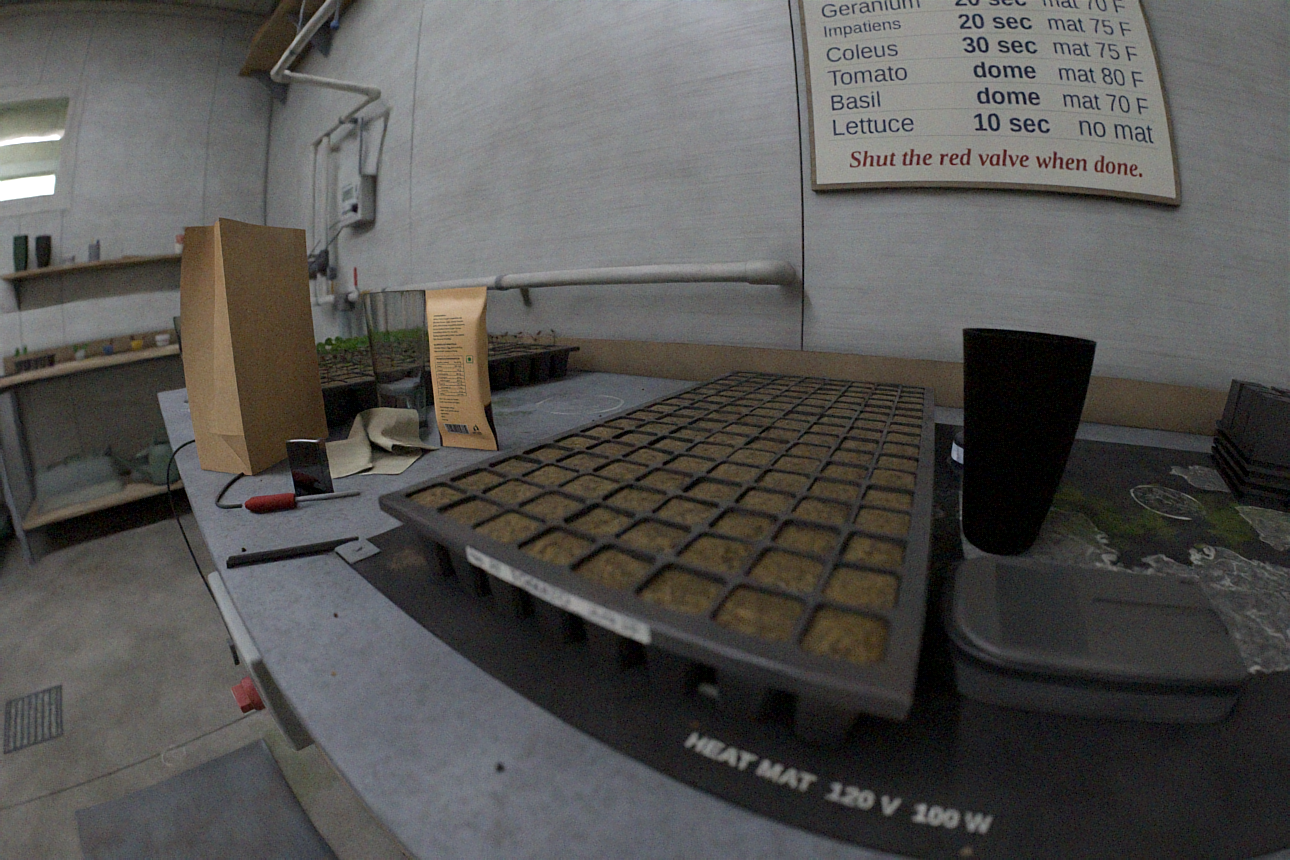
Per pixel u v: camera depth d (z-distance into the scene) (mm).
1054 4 439
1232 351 390
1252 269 345
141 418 1861
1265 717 57
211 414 396
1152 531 236
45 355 1201
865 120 666
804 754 142
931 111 605
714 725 161
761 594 176
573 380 940
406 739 148
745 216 829
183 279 370
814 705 142
